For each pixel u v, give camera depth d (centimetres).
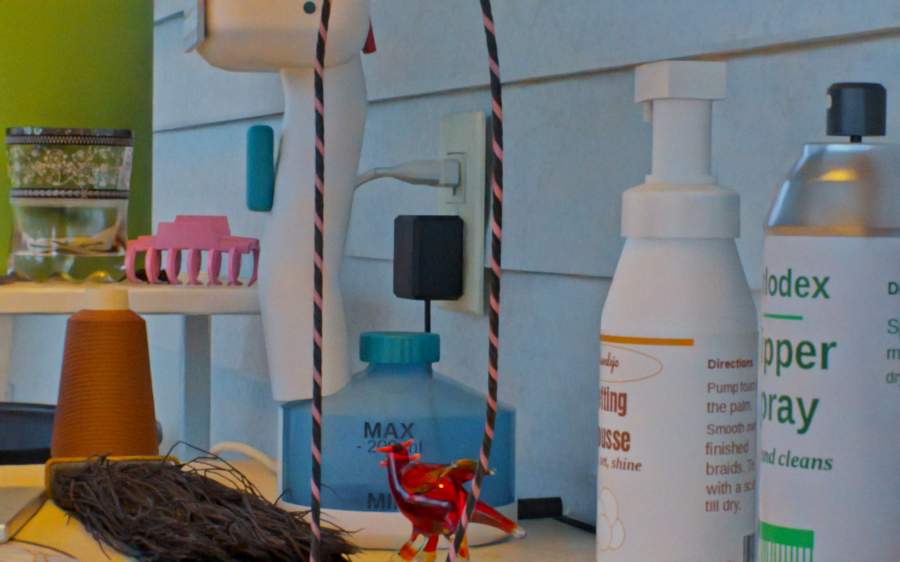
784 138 97.0
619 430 82.1
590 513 117.7
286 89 106.9
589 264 115.8
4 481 127.8
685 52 104.9
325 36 66.3
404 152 146.7
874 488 71.0
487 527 105.2
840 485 71.1
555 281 122.7
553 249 120.6
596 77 117.5
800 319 71.6
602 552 83.1
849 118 72.6
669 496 81.2
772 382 72.7
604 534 82.9
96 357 128.0
